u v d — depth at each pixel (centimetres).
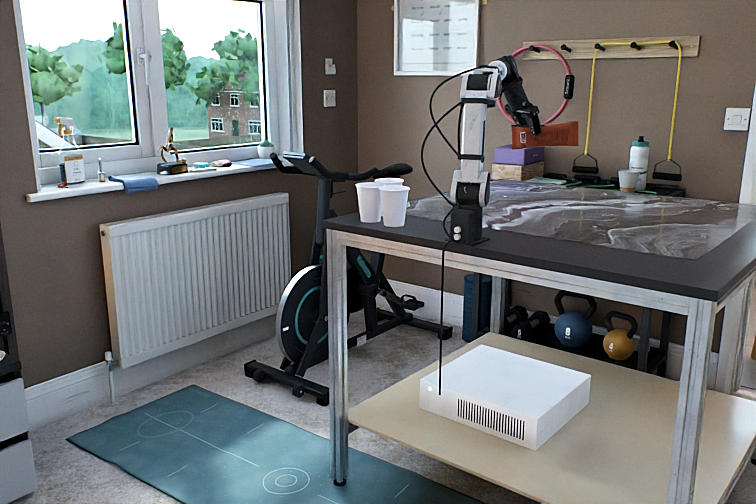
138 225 279.3
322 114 368.2
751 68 268.0
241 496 223.7
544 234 189.4
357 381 307.2
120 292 277.7
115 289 276.3
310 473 236.3
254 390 298.6
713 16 272.5
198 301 309.6
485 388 224.1
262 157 354.1
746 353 339.1
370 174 288.6
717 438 214.9
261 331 354.5
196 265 305.6
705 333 144.7
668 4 281.4
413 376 257.5
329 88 369.5
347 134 386.8
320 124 368.2
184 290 302.5
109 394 289.8
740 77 270.8
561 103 316.6
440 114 357.5
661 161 294.7
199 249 305.5
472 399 218.2
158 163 313.5
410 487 228.1
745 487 230.3
